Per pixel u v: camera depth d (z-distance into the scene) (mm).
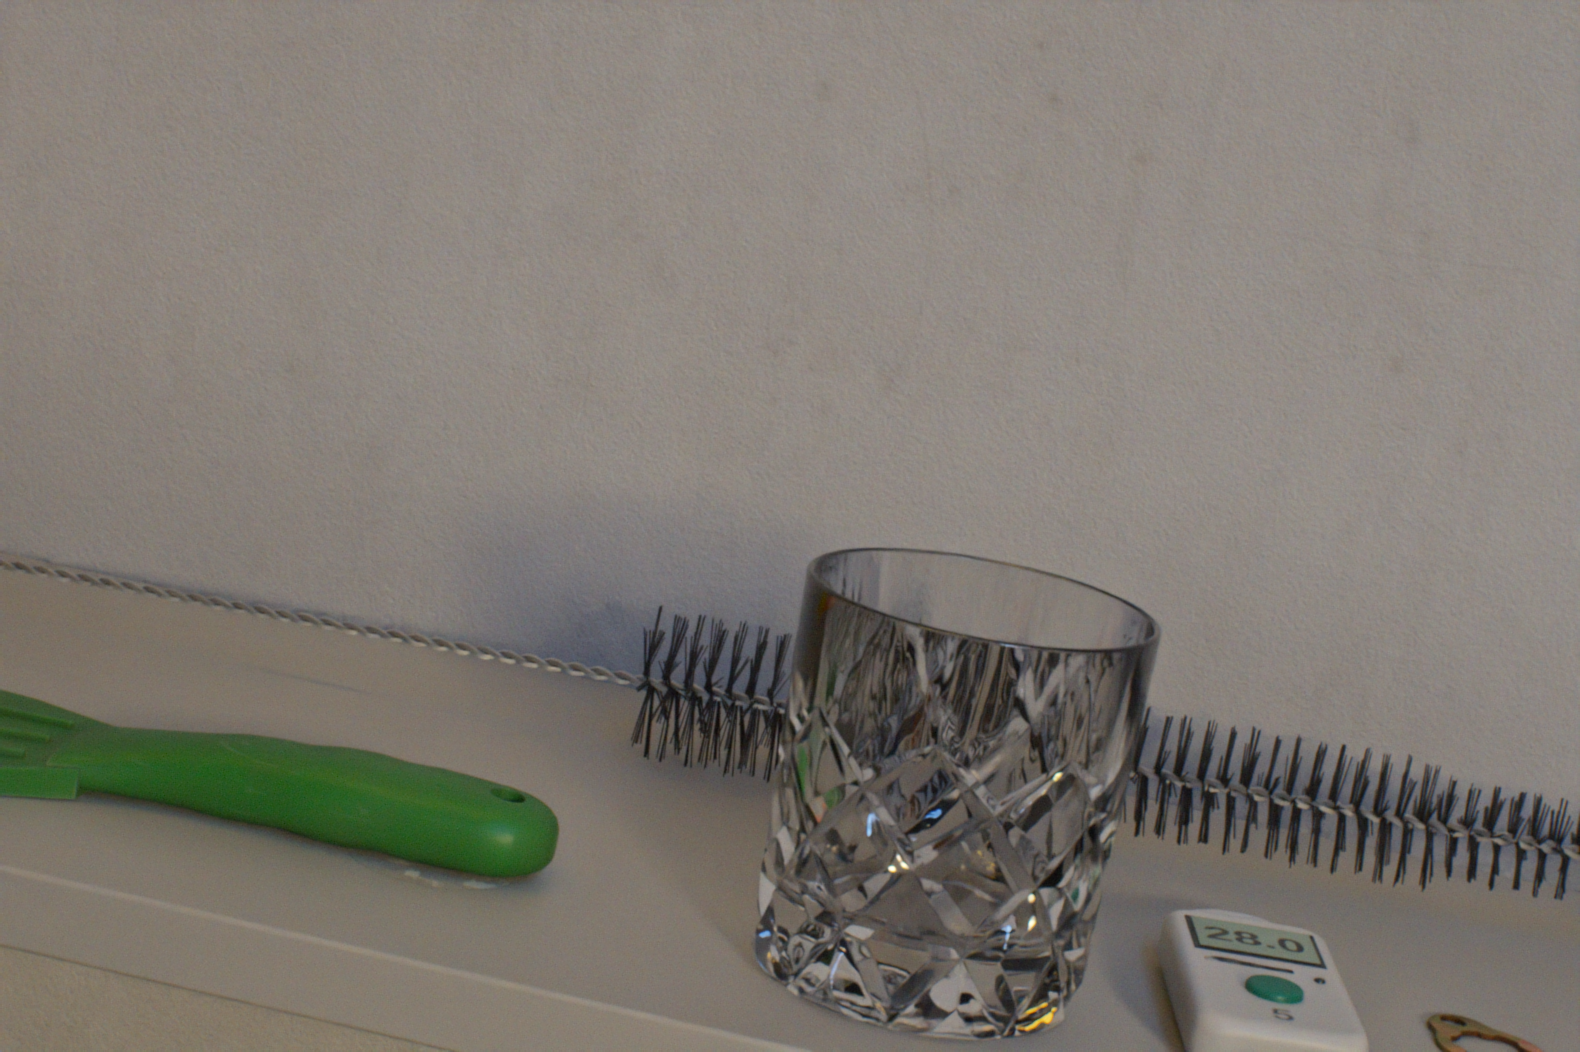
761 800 887
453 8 947
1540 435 915
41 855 750
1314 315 920
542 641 980
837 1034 726
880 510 953
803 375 950
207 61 963
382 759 795
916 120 929
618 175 948
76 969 1029
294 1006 733
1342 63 905
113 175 976
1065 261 929
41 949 741
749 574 964
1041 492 944
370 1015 730
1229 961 775
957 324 938
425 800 779
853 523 956
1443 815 872
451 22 948
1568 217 902
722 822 862
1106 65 916
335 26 954
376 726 893
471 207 958
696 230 947
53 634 926
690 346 954
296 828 786
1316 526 931
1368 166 909
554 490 970
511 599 979
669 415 959
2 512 1003
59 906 738
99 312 985
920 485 950
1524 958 866
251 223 971
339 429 978
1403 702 937
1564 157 899
